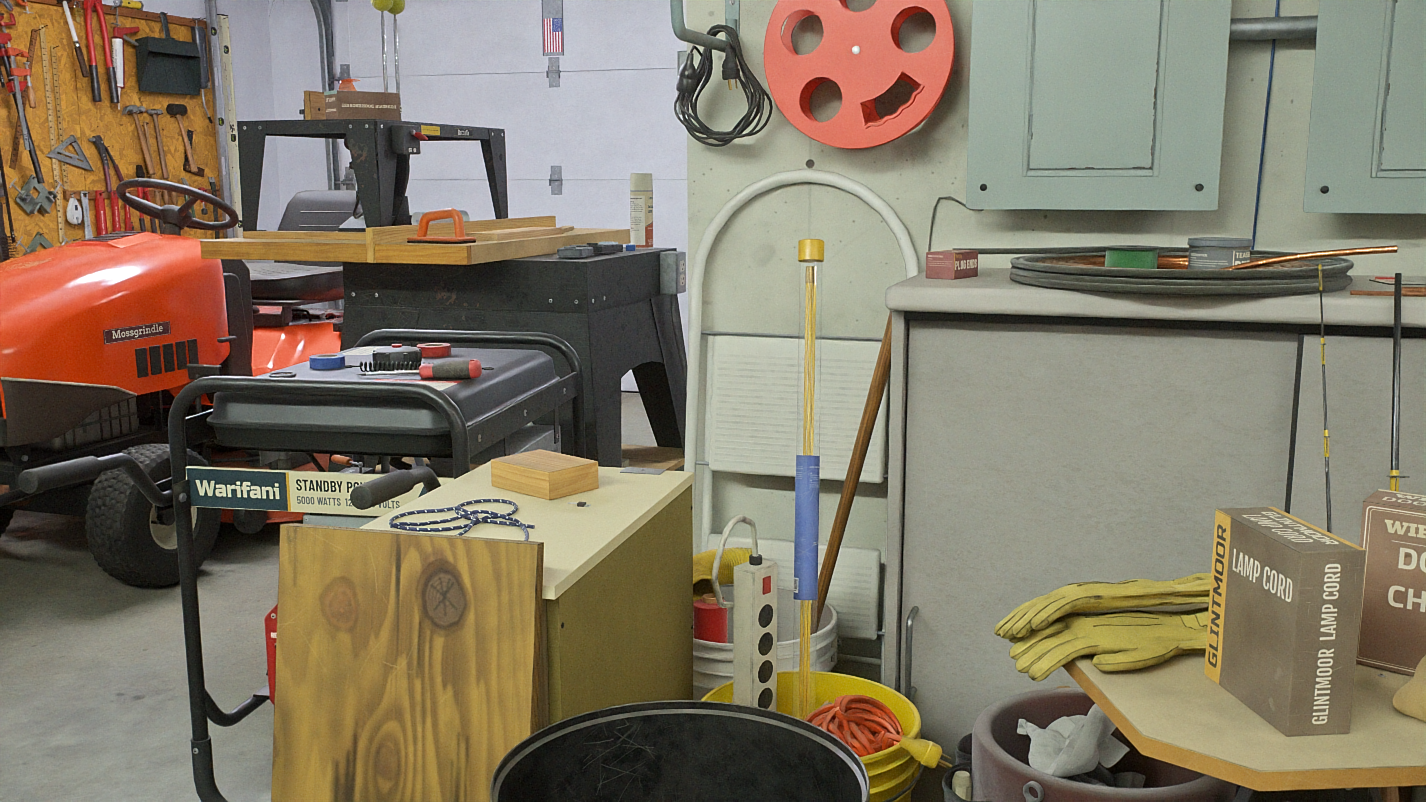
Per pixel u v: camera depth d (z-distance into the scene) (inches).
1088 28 78.41
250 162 129.83
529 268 125.18
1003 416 73.15
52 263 136.02
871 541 92.56
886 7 82.16
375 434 79.25
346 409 79.60
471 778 52.55
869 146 83.76
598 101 246.44
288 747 54.69
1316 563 43.55
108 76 225.91
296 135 139.12
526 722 51.91
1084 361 71.19
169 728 100.30
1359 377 66.09
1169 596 53.59
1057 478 72.76
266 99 270.31
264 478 79.95
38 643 118.63
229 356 151.20
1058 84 79.51
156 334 138.03
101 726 100.71
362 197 126.94
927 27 85.27
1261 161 79.87
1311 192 76.06
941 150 86.32
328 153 265.07
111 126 230.20
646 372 150.99
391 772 53.47
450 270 128.03
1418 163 73.93
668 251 143.08
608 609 59.23
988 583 75.08
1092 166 79.67
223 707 104.23
